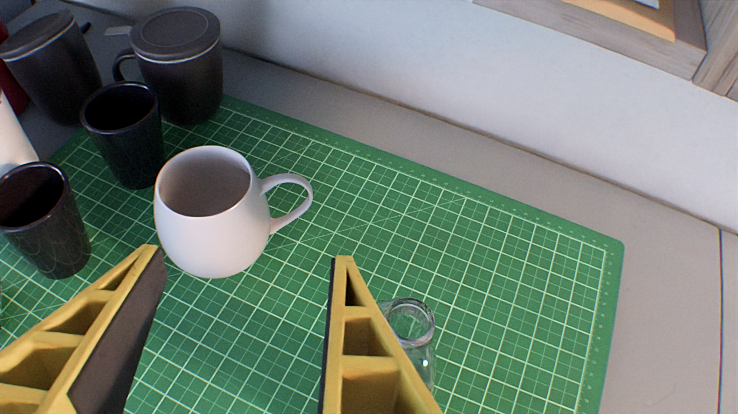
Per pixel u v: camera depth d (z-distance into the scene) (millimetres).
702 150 502
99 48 653
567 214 535
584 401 405
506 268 483
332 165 546
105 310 99
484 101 581
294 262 468
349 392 95
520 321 449
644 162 546
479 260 486
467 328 441
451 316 447
